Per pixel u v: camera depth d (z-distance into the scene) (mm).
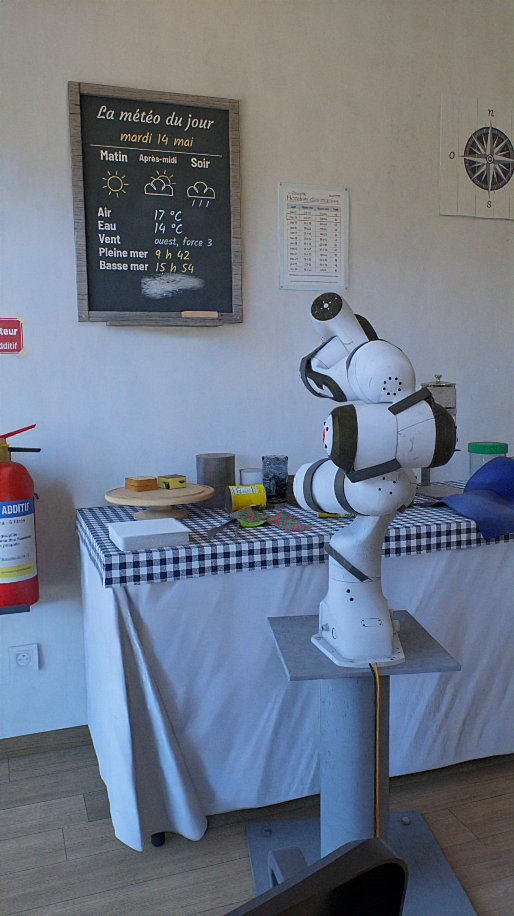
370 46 2342
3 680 2175
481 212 2525
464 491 2238
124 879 1661
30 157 2047
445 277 2521
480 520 1923
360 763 1531
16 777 2090
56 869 1699
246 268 2286
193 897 1601
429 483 2410
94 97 2075
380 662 1426
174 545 1691
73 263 2115
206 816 1893
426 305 2509
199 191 2201
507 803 1929
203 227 2217
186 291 2220
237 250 2248
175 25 2137
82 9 2050
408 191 2440
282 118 2272
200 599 1696
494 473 2158
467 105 2464
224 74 2199
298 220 2318
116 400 2197
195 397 2276
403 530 1848
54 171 2071
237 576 1720
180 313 2210
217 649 1723
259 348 2328
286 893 381
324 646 1510
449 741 1972
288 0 2239
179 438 2273
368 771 1536
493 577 1963
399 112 2399
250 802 1795
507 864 1692
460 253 2531
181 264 2207
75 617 2226
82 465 2184
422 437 1173
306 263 2343
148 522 1798
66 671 2234
